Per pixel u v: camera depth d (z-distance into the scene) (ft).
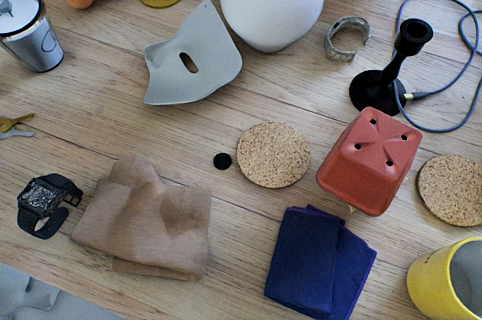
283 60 1.808
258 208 1.503
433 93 1.715
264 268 1.408
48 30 1.600
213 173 1.563
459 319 1.143
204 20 1.788
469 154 1.614
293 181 1.532
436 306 1.203
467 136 1.650
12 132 1.619
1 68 1.766
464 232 1.474
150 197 1.383
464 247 1.255
